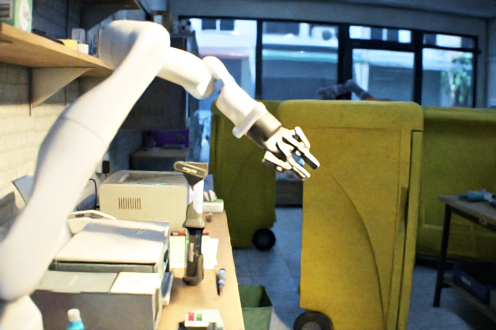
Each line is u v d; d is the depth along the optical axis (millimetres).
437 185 3240
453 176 3165
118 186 1670
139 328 887
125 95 692
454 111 3104
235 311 1079
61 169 606
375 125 2060
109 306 874
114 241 1089
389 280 2156
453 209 2559
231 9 5650
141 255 1002
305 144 1039
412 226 2084
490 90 6015
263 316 2104
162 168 3198
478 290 2354
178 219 1711
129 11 2981
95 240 1086
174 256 1453
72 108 647
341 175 2139
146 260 978
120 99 684
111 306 875
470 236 3108
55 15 1516
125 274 961
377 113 2050
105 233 1150
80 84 1873
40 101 1333
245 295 2352
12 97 1196
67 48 955
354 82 5547
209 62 1025
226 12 5649
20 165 1268
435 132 3203
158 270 988
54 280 904
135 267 976
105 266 969
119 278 936
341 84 5705
